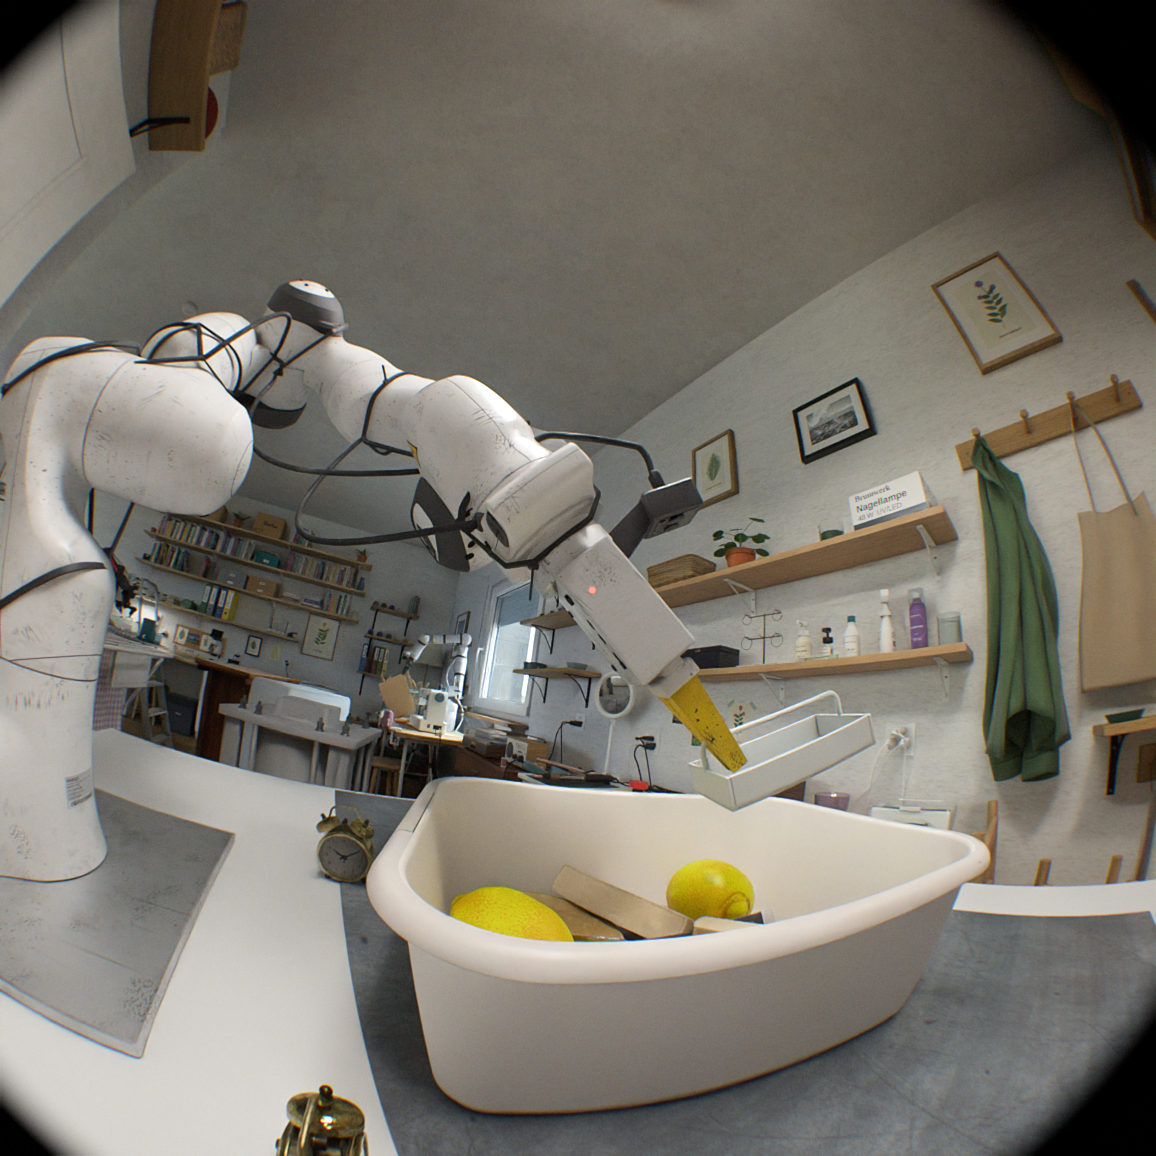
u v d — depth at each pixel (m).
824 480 1.222
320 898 0.276
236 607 3.975
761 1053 0.103
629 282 1.493
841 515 1.144
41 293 0.397
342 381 0.440
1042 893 0.159
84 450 0.171
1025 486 0.593
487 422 0.289
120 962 0.085
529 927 0.206
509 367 2.118
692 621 1.662
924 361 0.877
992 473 0.621
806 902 0.270
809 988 0.110
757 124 0.694
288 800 0.506
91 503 0.232
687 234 1.209
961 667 0.711
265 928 0.202
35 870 0.090
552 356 2.003
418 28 0.464
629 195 1.096
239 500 4.168
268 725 0.981
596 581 0.262
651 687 0.275
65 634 0.156
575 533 0.278
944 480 0.825
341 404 0.439
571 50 0.568
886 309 0.997
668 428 2.119
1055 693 0.397
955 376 0.779
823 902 0.253
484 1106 0.088
